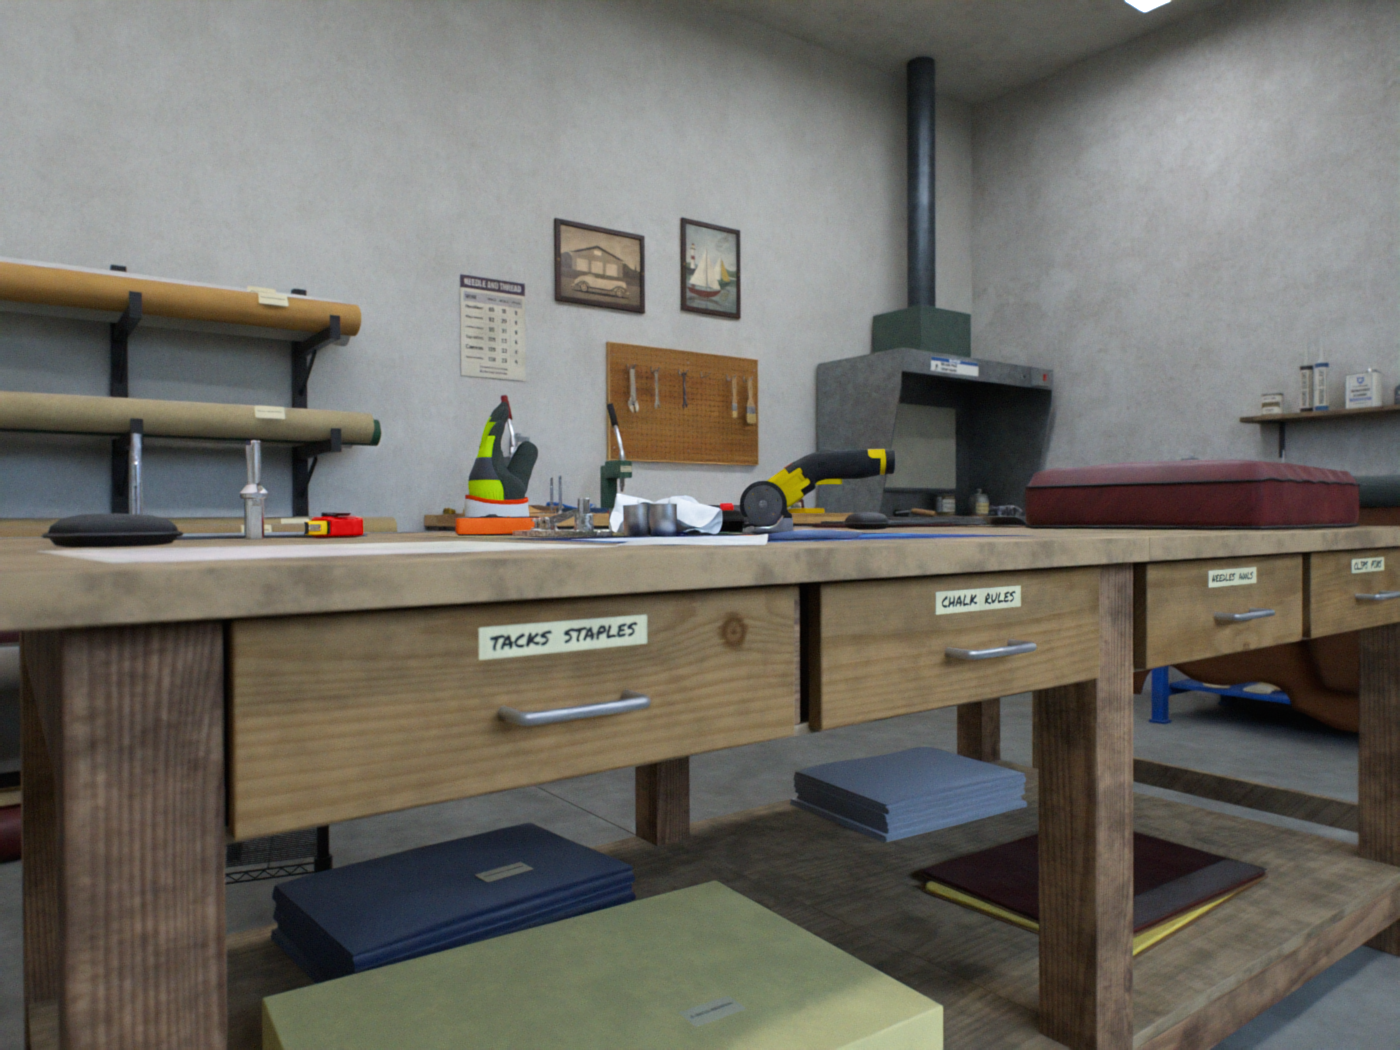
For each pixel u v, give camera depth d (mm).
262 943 1596
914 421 5292
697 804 2953
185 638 610
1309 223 4227
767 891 1807
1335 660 2396
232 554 741
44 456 2977
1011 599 1105
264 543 1093
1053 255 5244
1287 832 2126
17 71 2931
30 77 2951
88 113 3041
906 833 2099
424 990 1232
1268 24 4354
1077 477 1877
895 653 989
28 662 1222
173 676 606
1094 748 1238
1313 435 4223
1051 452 5265
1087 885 1248
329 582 618
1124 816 1275
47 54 2976
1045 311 5287
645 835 2094
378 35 3586
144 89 3133
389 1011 1180
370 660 668
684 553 786
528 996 1216
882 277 5220
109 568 554
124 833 591
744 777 3255
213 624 620
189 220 3213
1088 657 1200
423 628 690
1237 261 4472
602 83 4164
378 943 1383
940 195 5505
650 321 4319
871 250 5168
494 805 2953
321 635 648
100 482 3065
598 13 4150
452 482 3767
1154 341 4794
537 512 3331
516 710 711
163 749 603
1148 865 1871
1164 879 1799
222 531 2894
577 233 4082
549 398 4018
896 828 2090
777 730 893
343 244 3513
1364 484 2319
